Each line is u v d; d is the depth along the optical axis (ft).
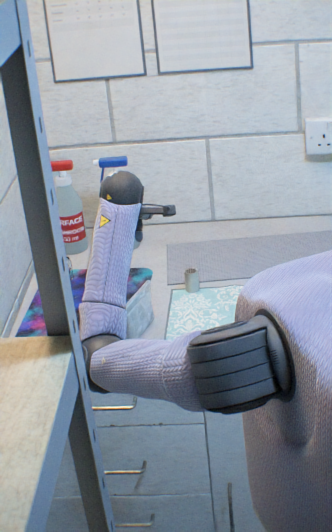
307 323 3.353
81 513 6.244
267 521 4.099
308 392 3.298
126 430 5.828
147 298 5.733
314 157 6.824
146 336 5.698
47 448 2.552
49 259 2.950
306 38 6.358
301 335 3.326
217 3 6.246
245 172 6.914
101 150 6.875
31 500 2.344
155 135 6.794
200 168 6.914
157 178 6.973
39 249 2.932
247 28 6.329
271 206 7.048
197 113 6.691
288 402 3.534
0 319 5.841
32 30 6.413
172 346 3.632
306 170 6.881
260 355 3.386
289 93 6.576
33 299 6.248
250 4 6.253
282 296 3.516
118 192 4.534
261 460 3.940
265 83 6.547
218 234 6.927
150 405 5.713
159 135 6.793
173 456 5.924
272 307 3.476
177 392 3.564
